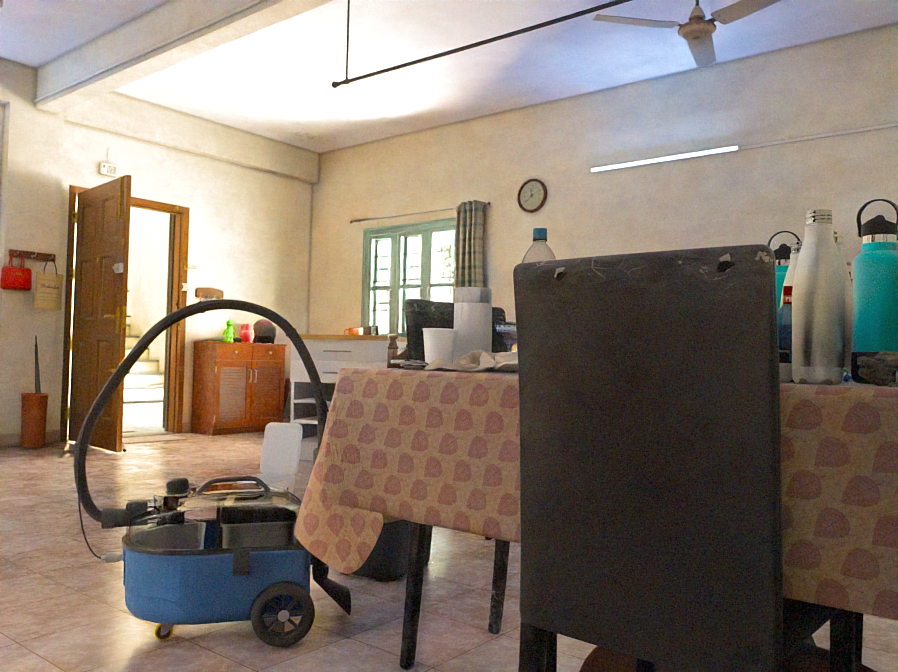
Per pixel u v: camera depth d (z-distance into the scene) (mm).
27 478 4490
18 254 5934
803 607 1037
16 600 2313
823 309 1074
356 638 2066
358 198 7987
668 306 999
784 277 1456
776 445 937
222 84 6318
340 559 1587
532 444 1168
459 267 6922
